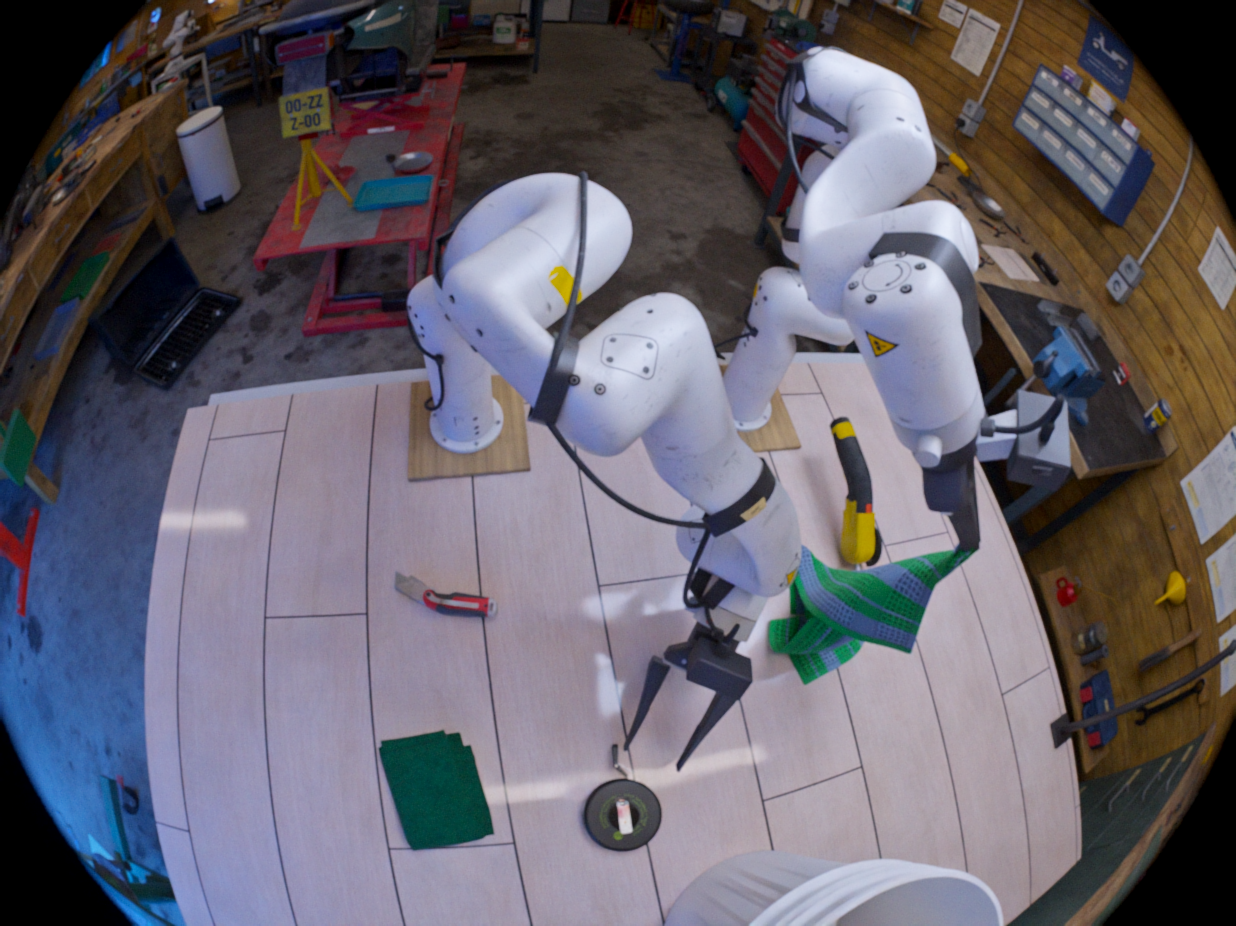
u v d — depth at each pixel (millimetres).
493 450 881
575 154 2823
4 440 913
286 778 574
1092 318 1264
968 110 1545
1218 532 777
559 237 390
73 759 852
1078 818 625
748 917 391
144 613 1229
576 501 868
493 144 2803
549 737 676
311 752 603
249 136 2805
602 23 4841
